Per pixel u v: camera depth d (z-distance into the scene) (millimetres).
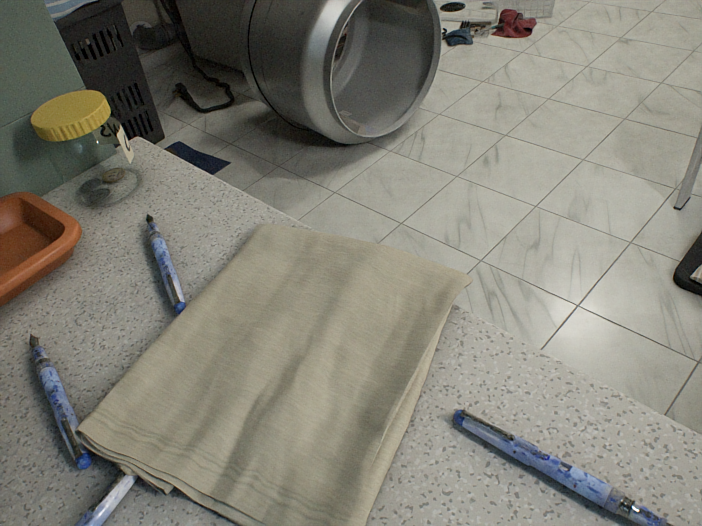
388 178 2133
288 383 417
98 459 416
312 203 2092
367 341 444
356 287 474
